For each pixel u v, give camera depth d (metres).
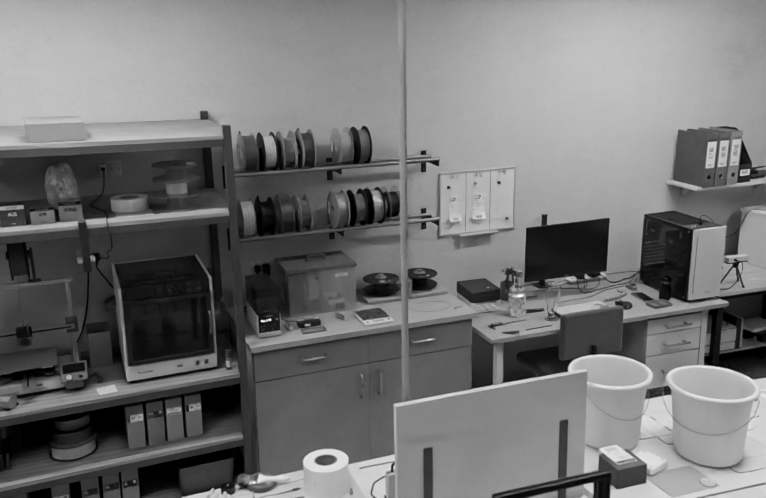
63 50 3.942
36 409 3.701
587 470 3.062
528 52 4.798
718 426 3.017
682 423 3.093
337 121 4.488
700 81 5.273
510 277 5.139
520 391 2.733
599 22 4.915
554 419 2.812
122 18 3.995
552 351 4.903
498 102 4.808
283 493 2.941
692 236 4.751
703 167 5.108
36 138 3.466
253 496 2.915
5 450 3.994
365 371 4.261
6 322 4.151
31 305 4.171
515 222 5.053
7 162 3.976
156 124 4.013
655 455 3.106
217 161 4.311
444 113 4.703
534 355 4.849
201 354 3.996
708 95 5.322
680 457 3.154
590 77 4.986
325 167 4.320
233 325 4.414
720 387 3.227
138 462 3.924
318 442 4.265
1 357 3.937
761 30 5.336
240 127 4.310
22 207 3.552
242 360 3.979
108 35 3.991
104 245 4.218
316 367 4.154
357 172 4.602
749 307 5.897
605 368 3.343
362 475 3.077
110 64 4.024
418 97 4.622
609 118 5.106
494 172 4.903
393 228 4.767
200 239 4.381
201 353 3.979
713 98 5.341
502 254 5.077
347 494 2.926
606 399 3.104
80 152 3.497
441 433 2.662
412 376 4.370
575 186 5.142
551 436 2.825
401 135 2.383
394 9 4.450
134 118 4.119
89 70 3.999
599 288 5.113
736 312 5.867
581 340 4.500
